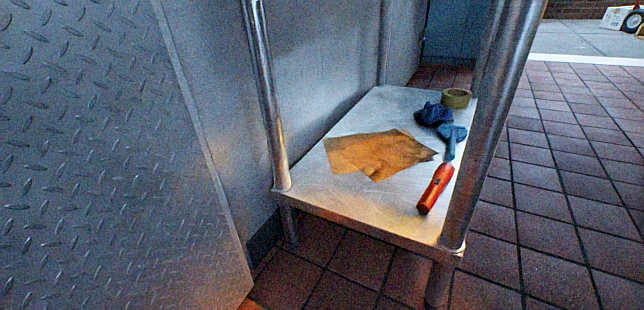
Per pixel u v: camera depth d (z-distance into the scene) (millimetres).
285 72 697
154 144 382
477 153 391
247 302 681
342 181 694
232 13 509
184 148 426
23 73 254
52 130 281
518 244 786
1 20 236
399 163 743
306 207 646
